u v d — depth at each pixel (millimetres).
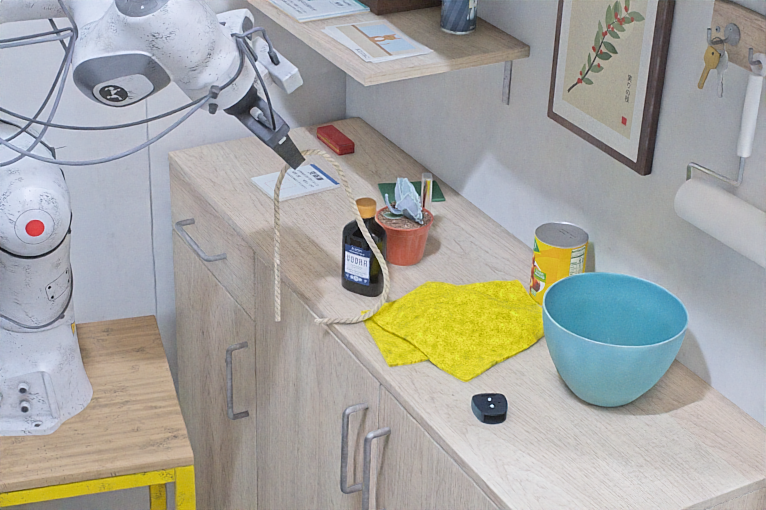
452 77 2218
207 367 2429
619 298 1814
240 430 2343
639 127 1793
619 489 1604
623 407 1750
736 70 1637
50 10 1619
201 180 2283
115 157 1473
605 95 1843
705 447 1681
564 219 2021
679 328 1744
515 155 2102
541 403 1751
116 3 1503
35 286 1816
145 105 2378
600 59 1836
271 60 1649
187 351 2512
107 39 1523
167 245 2523
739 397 1756
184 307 2474
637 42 1761
